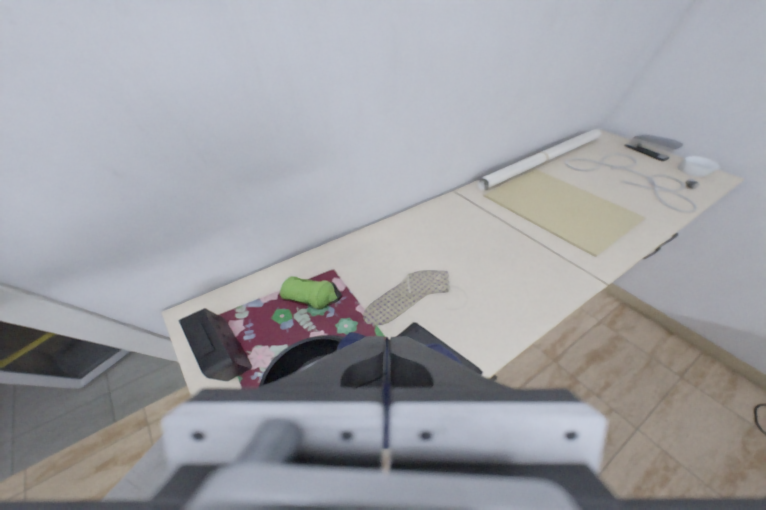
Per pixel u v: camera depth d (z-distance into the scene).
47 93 0.235
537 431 0.053
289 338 0.457
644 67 0.812
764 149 0.733
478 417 0.052
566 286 0.533
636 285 1.228
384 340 0.125
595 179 0.770
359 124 0.428
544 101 0.661
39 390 1.051
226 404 0.055
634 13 0.589
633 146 0.876
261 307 0.495
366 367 0.100
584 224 0.641
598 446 0.054
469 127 0.581
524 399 0.058
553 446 0.053
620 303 1.317
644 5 0.587
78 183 0.293
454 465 0.053
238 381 0.416
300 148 0.404
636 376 1.098
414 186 0.637
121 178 0.311
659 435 0.969
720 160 0.807
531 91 0.602
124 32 0.232
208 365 0.362
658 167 0.812
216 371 0.362
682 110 0.807
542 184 0.744
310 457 0.053
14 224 0.291
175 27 0.246
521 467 0.053
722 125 0.765
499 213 0.673
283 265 0.563
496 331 0.472
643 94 0.851
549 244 0.606
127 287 0.425
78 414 0.999
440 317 0.488
